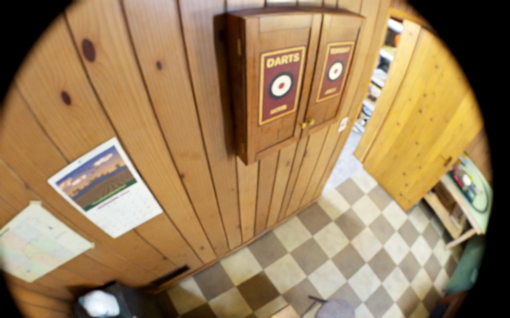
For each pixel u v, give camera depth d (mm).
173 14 412
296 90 746
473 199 1389
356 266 2007
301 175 1639
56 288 944
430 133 1525
